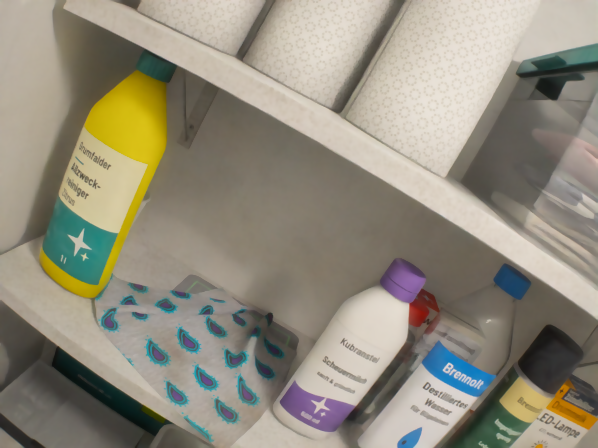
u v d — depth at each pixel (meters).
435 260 0.640
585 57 0.344
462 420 0.633
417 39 0.389
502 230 0.344
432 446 0.456
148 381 0.438
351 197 0.639
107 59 0.524
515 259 0.347
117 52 0.536
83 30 0.440
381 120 0.406
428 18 0.384
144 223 0.694
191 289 0.637
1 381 0.647
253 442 0.437
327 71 0.435
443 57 0.380
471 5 0.365
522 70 0.529
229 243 0.680
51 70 0.428
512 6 0.364
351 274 0.663
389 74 0.405
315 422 0.471
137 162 0.447
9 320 0.601
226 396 0.476
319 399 0.464
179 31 0.412
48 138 0.493
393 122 0.401
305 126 0.350
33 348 0.739
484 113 0.587
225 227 0.676
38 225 0.572
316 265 0.668
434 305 0.569
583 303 0.345
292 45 0.427
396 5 0.437
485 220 0.344
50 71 0.427
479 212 0.344
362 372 0.451
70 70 0.462
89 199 0.456
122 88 0.438
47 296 0.462
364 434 0.474
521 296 0.429
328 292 0.674
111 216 0.463
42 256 0.491
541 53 0.554
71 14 0.403
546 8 0.537
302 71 0.431
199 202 0.673
